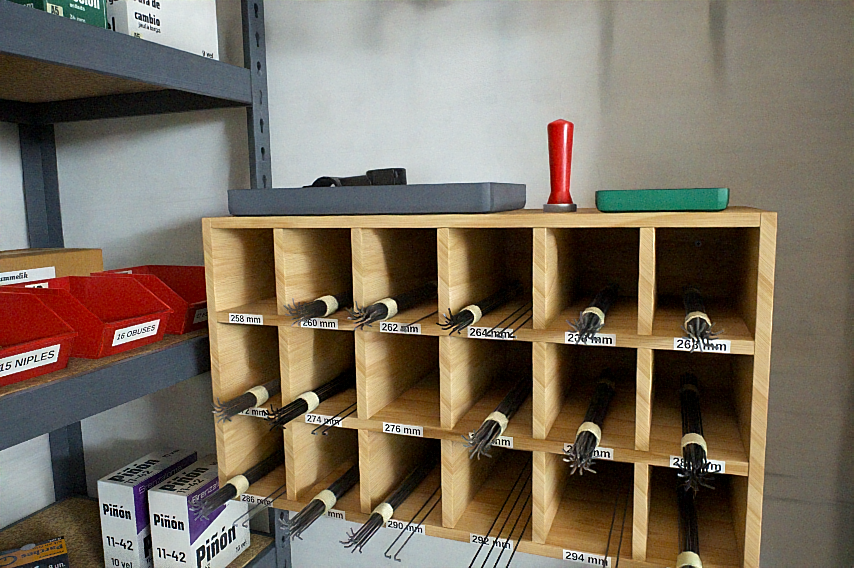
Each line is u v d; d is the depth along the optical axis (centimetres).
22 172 105.8
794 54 69.4
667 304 71.1
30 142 105.0
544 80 79.2
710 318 62.7
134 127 103.0
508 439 61.8
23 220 106.2
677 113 74.3
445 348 63.1
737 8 70.8
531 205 81.7
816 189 70.2
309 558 101.3
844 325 70.9
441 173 85.5
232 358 75.4
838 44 67.8
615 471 77.9
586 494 72.1
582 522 66.0
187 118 99.0
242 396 71.4
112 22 71.2
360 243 65.0
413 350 78.7
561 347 68.2
